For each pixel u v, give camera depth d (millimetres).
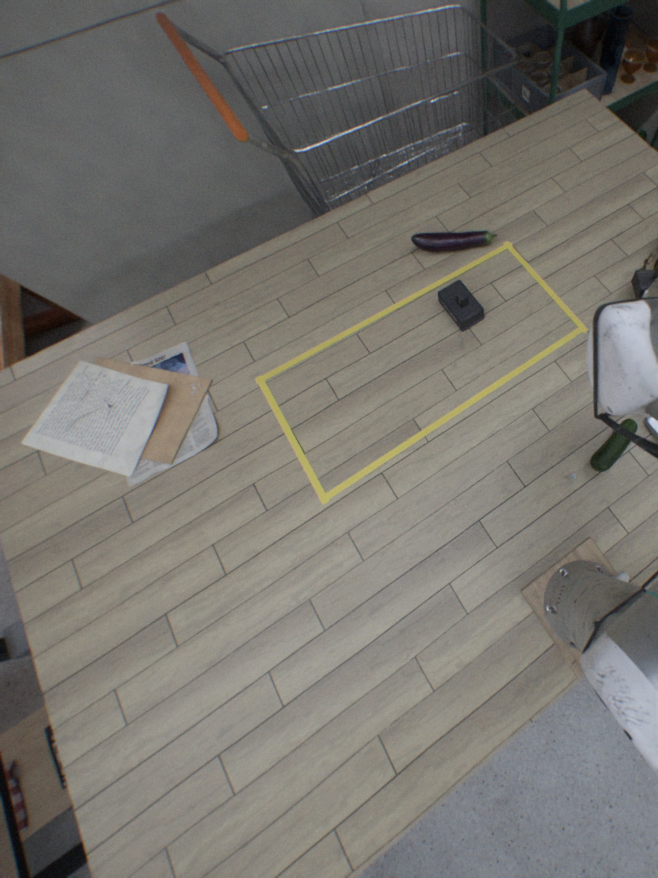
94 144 1100
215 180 1343
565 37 1695
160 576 717
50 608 697
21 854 652
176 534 741
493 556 735
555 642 675
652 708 289
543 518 759
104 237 1285
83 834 596
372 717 649
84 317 1442
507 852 1209
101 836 595
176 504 760
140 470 780
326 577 720
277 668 671
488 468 791
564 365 870
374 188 1726
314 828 601
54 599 702
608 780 1272
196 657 675
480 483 780
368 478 781
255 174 1402
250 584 714
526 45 1690
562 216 1012
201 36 1057
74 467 781
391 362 867
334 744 637
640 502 772
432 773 626
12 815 668
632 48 1709
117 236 1304
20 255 1195
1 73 915
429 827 1227
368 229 990
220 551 732
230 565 724
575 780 1271
